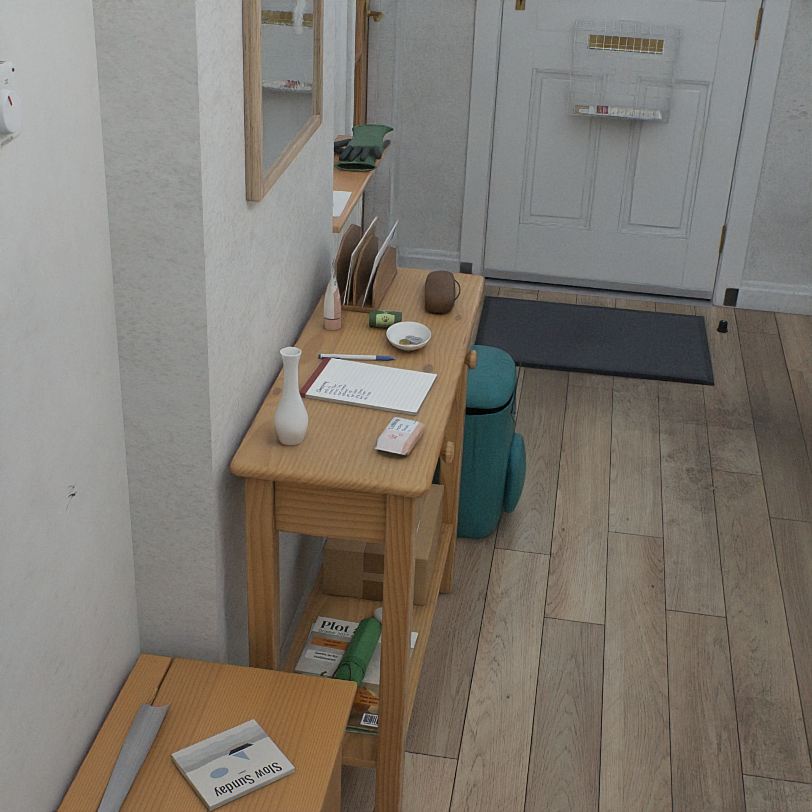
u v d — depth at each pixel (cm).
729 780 254.9
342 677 239.1
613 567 317.6
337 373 227.4
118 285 186.7
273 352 232.1
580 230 460.5
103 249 181.4
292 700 204.3
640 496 347.3
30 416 162.7
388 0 410.8
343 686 207.7
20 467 161.4
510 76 438.8
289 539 265.5
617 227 457.8
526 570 314.9
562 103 441.0
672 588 310.8
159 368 192.2
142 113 173.8
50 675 179.3
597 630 295.3
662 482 354.2
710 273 460.3
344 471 199.7
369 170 313.3
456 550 321.3
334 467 200.6
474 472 314.7
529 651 287.6
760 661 287.8
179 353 190.4
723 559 322.6
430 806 245.5
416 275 270.6
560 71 435.7
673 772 256.2
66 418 174.7
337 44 327.4
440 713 268.5
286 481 199.6
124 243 183.4
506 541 325.7
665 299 465.9
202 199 178.6
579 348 425.9
